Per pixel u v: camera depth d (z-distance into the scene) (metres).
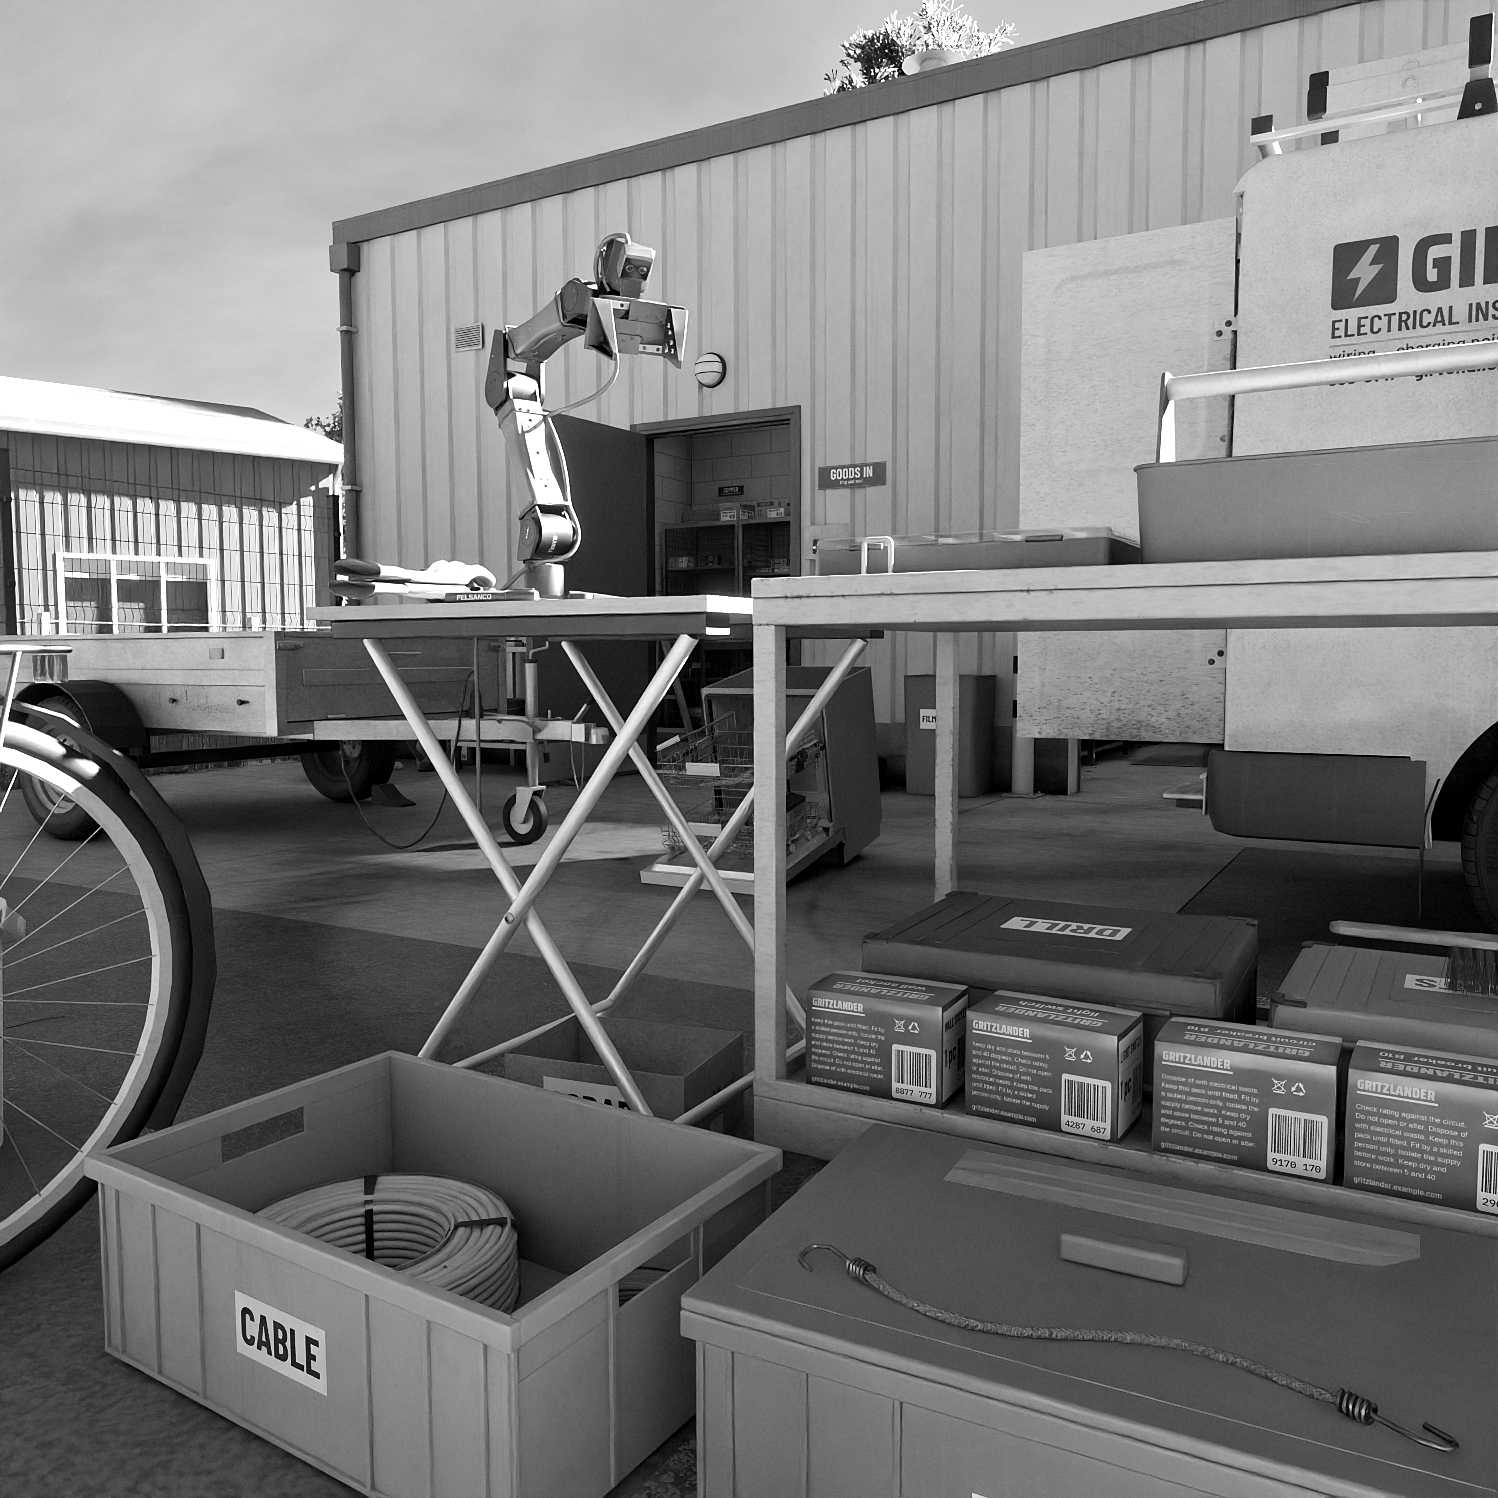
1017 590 1.232
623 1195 1.363
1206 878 3.949
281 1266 1.095
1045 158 6.141
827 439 6.815
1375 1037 1.287
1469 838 2.627
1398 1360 0.858
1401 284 2.647
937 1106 1.363
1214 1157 1.214
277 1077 2.112
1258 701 2.795
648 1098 1.730
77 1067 2.165
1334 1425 0.786
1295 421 2.730
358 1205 1.407
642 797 6.232
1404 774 2.660
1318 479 1.130
